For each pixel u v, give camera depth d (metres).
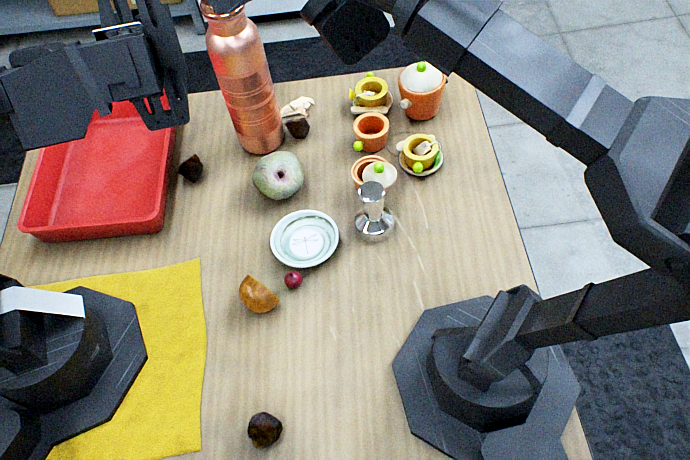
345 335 0.773
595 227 1.886
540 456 0.620
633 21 2.408
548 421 0.682
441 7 0.337
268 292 0.763
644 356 1.640
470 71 0.344
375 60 2.405
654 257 0.329
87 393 0.741
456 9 0.337
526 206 1.952
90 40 2.621
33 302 0.688
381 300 0.797
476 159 0.920
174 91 0.612
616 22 2.414
